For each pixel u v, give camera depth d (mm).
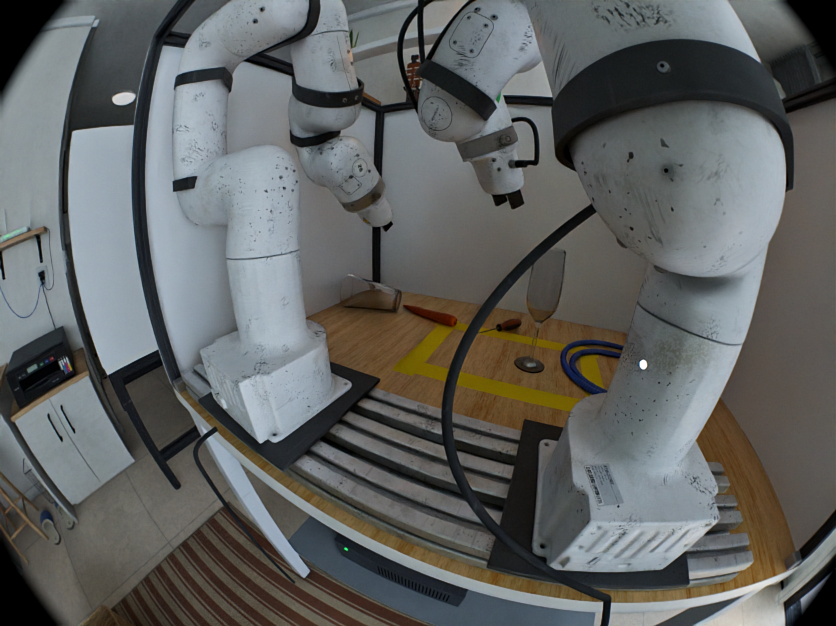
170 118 247
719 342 94
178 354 364
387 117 725
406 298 836
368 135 716
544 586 152
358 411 327
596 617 492
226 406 257
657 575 104
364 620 559
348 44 237
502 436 283
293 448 239
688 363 106
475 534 176
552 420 357
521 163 271
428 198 768
